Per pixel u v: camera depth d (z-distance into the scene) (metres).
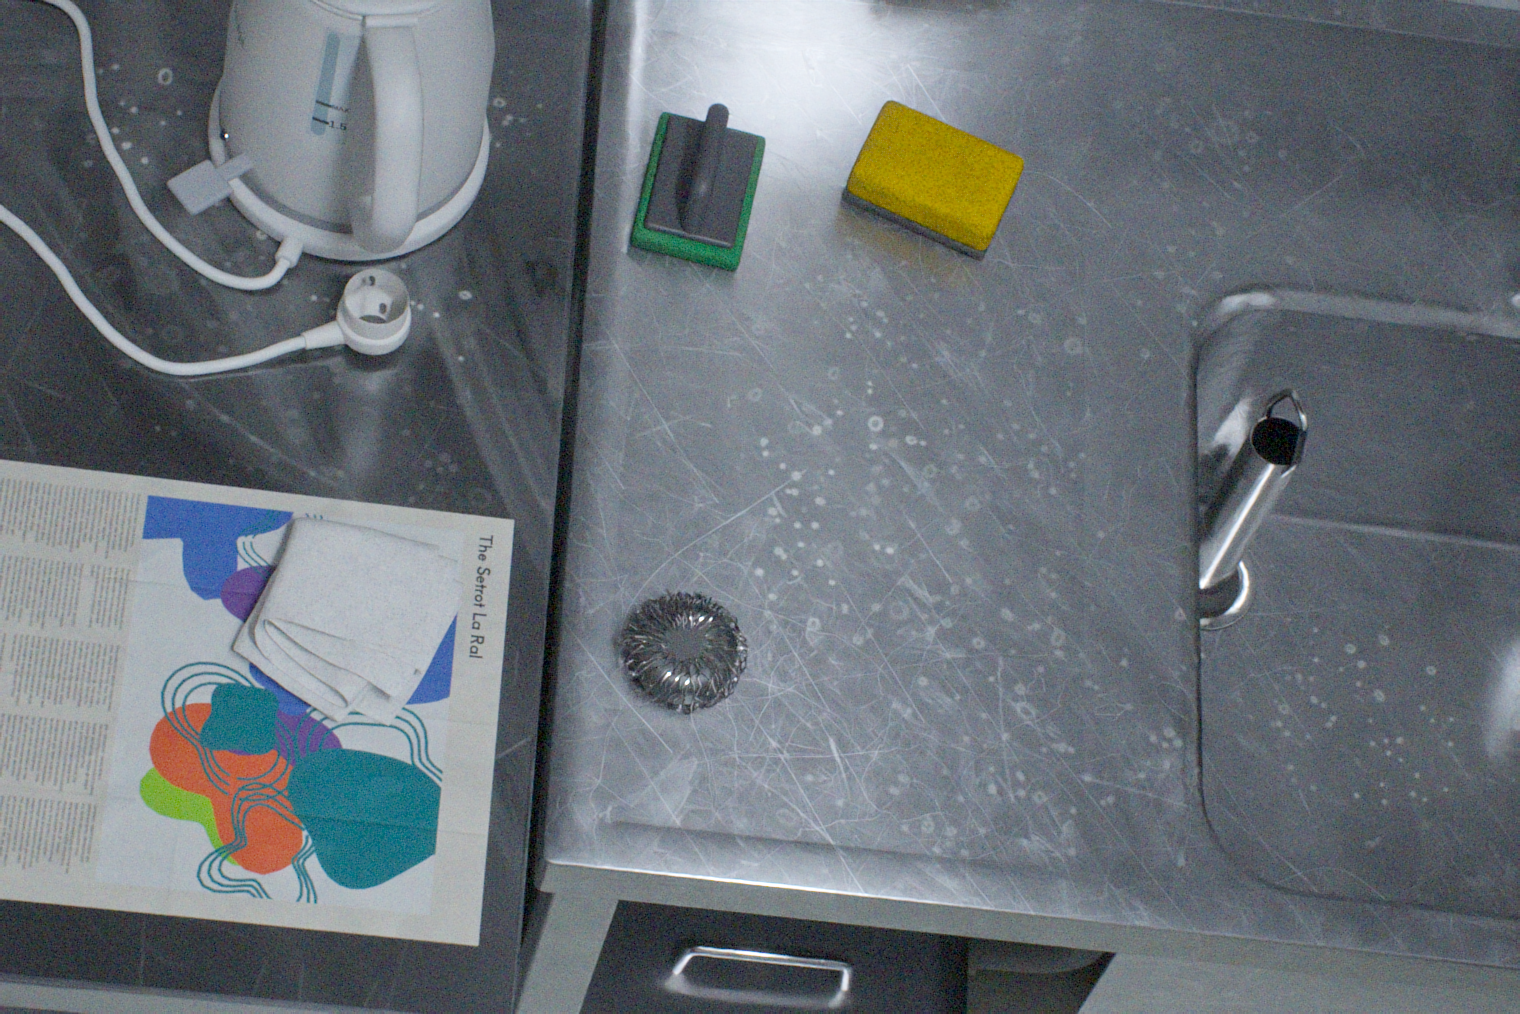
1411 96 2.467
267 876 2.092
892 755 2.225
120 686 2.130
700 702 2.192
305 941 2.079
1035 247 2.407
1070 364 2.371
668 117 2.389
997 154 2.393
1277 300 2.427
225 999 2.058
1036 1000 3.096
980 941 2.824
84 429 2.202
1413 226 2.463
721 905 2.198
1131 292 2.403
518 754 2.152
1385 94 2.466
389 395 2.245
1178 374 2.381
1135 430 2.356
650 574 2.254
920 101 2.445
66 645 2.137
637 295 2.342
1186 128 2.469
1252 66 2.446
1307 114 2.487
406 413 2.242
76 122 2.297
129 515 2.180
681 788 2.193
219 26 2.346
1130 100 2.473
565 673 2.214
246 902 2.083
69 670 2.130
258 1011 2.068
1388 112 2.482
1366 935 2.221
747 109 2.420
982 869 2.200
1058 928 2.206
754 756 2.210
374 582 2.160
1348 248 2.446
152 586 2.162
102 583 2.158
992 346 2.368
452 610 2.168
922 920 2.205
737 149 2.379
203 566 2.173
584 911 2.265
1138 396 2.368
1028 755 2.239
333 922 2.086
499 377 2.263
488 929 2.100
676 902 2.197
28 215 2.262
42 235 2.257
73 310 2.237
